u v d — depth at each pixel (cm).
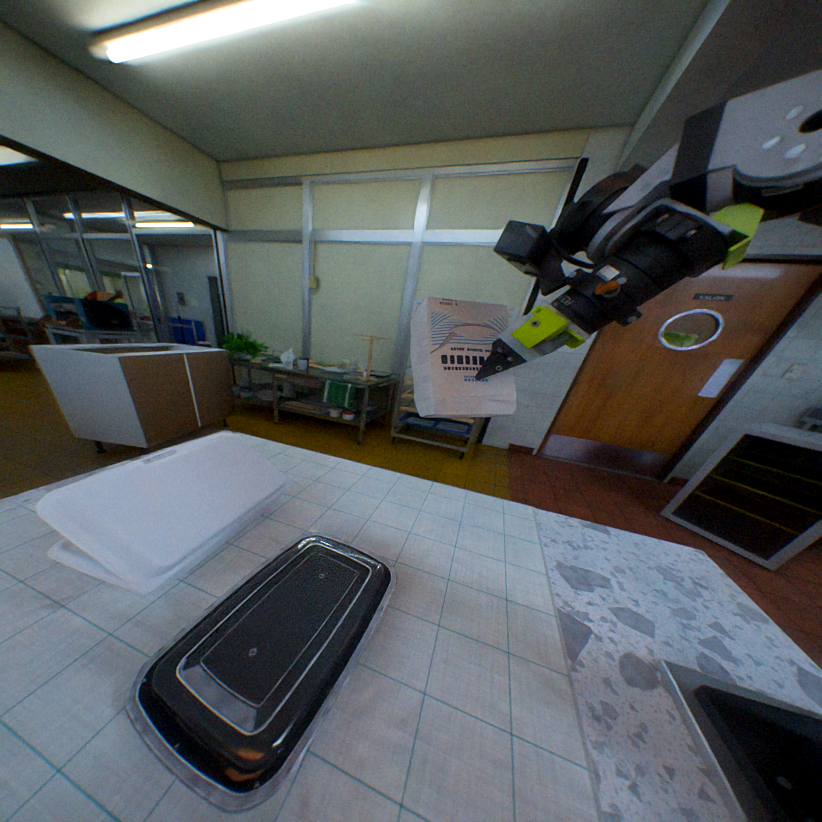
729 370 187.4
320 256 245.4
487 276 209.2
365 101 158.3
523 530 47.8
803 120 14.0
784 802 19.0
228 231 263.1
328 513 46.6
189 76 154.6
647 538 49.6
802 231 149.9
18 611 27.3
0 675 22.6
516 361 23.2
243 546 38.0
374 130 180.3
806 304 160.0
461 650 28.2
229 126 191.8
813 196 15.5
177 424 182.3
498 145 175.3
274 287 273.3
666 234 18.1
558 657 28.6
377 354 265.9
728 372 188.0
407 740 21.5
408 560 38.7
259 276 273.9
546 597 35.3
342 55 133.1
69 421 163.2
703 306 178.8
